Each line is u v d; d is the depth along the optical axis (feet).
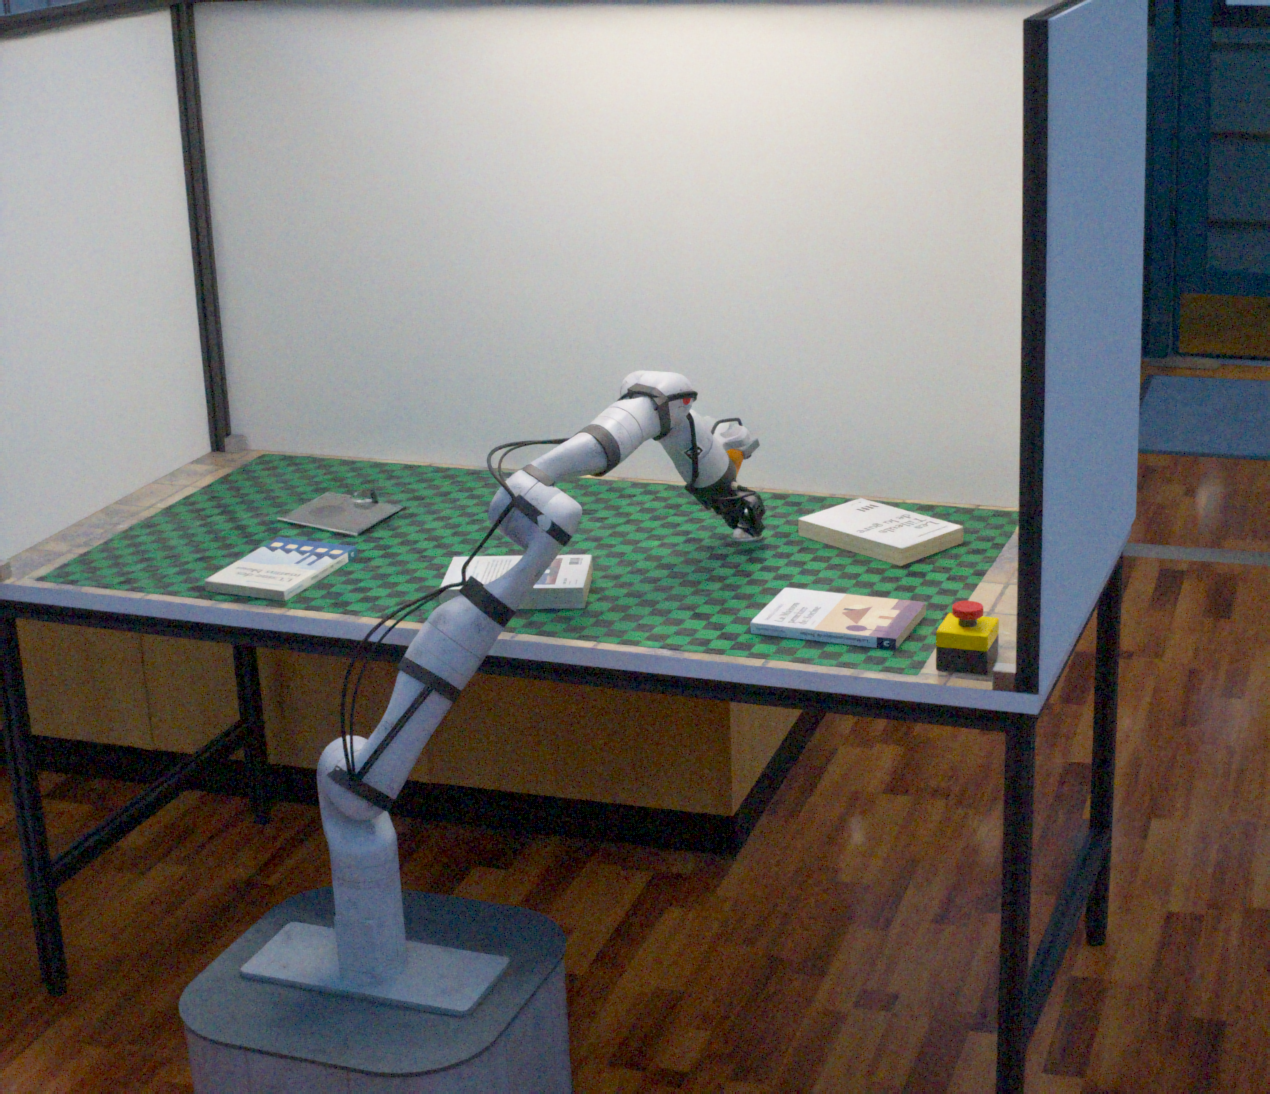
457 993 9.536
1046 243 8.307
